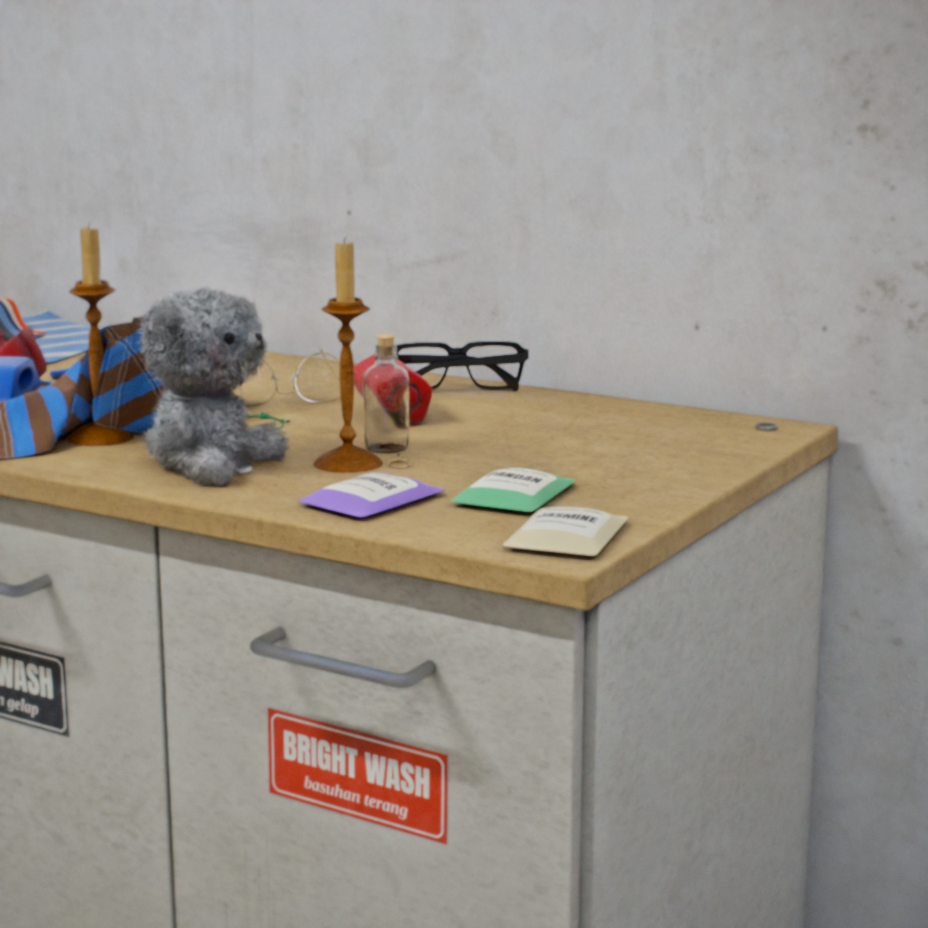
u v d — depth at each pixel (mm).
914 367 1643
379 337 1562
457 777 1375
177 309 1482
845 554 1719
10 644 1598
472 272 1862
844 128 1627
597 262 1785
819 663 1759
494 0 1778
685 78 1694
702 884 1553
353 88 1886
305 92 1918
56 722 1590
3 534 1571
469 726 1358
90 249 1577
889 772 1747
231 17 1945
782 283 1690
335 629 1404
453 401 1769
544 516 1341
